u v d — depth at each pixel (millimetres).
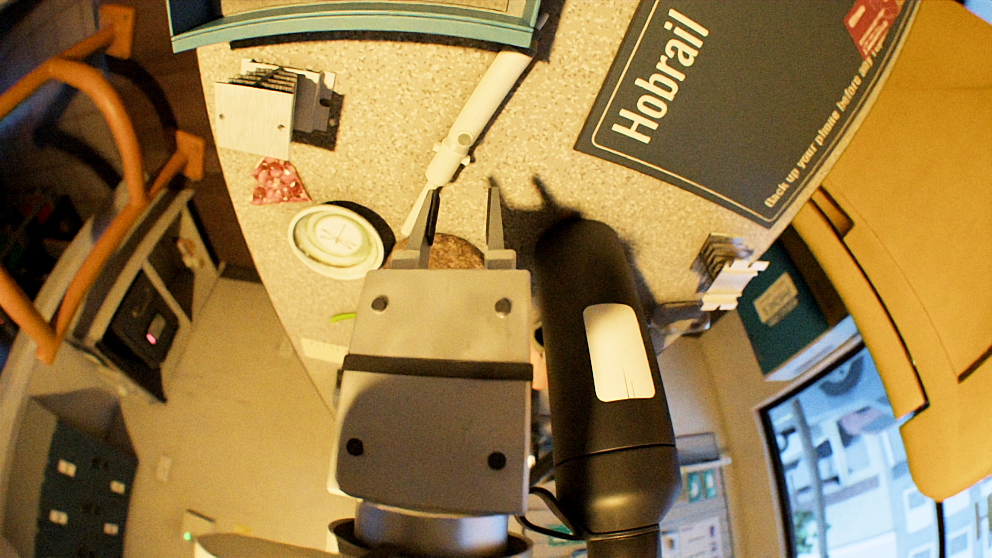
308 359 546
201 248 1420
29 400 442
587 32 177
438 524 86
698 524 1283
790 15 126
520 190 284
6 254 622
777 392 1353
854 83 144
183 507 899
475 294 129
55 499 367
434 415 108
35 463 348
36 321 374
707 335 2015
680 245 328
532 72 203
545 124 235
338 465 100
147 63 713
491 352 117
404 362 117
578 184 277
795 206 270
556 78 205
